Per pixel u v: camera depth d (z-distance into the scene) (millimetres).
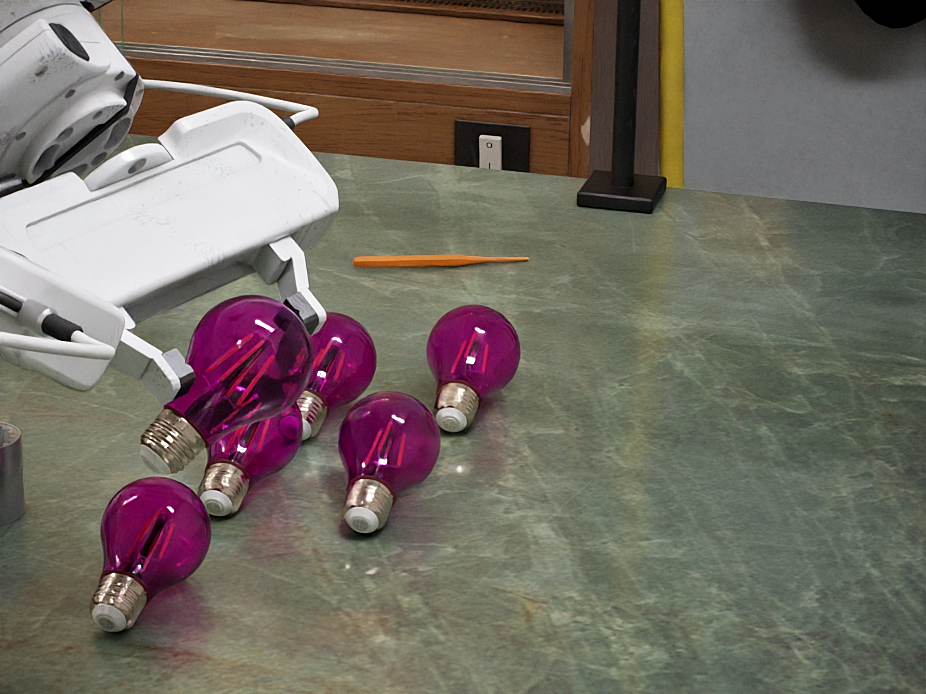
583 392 1583
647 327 1688
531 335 1671
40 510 1414
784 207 1924
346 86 2252
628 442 1513
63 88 1160
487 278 1770
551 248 1830
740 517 1420
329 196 1229
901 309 1727
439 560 1365
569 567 1360
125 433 1514
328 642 1278
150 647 1269
